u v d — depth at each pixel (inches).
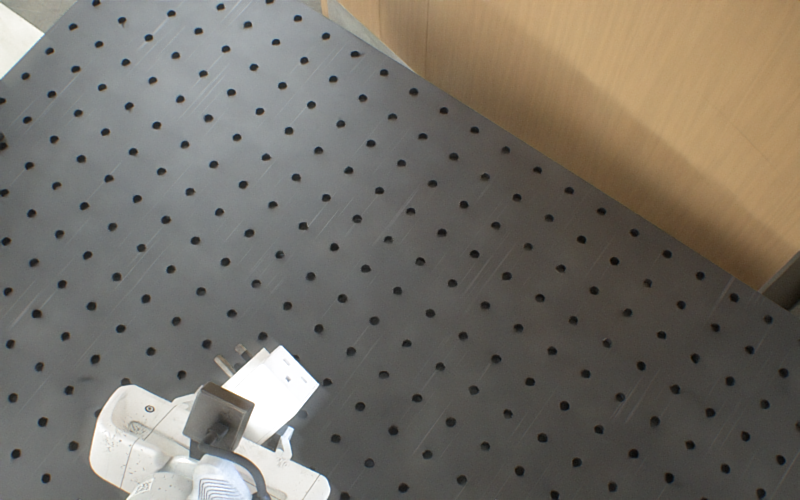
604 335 51.95
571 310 52.40
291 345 51.77
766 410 50.61
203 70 57.23
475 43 69.97
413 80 56.96
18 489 49.28
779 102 49.09
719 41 49.48
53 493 49.23
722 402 50.76
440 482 49.44
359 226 53.97
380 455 49.89
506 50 67.21
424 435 50.22
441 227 53.96
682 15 50.34
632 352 51.64
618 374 51.25
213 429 30.81
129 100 56.55
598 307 52.45
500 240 53.71
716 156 56.58
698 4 48.79
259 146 55.57
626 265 53.23
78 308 52.43
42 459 49.79
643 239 53.73
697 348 51.71
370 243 53.65
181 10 58.55
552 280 52.95
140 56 57.51
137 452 32.28
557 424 50.40
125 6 58.66
